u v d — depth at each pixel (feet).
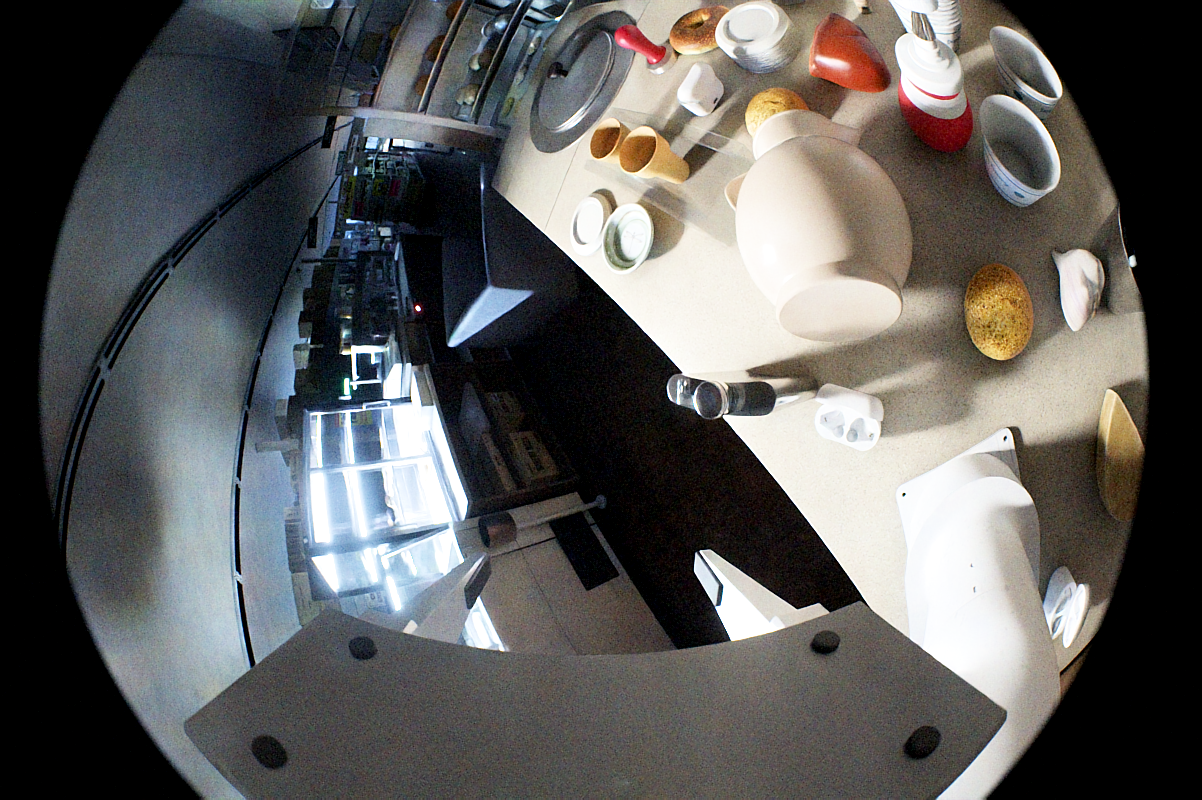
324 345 18.932
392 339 7.319
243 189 6.866
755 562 4.021
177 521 3.380
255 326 12.016
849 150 0.455
